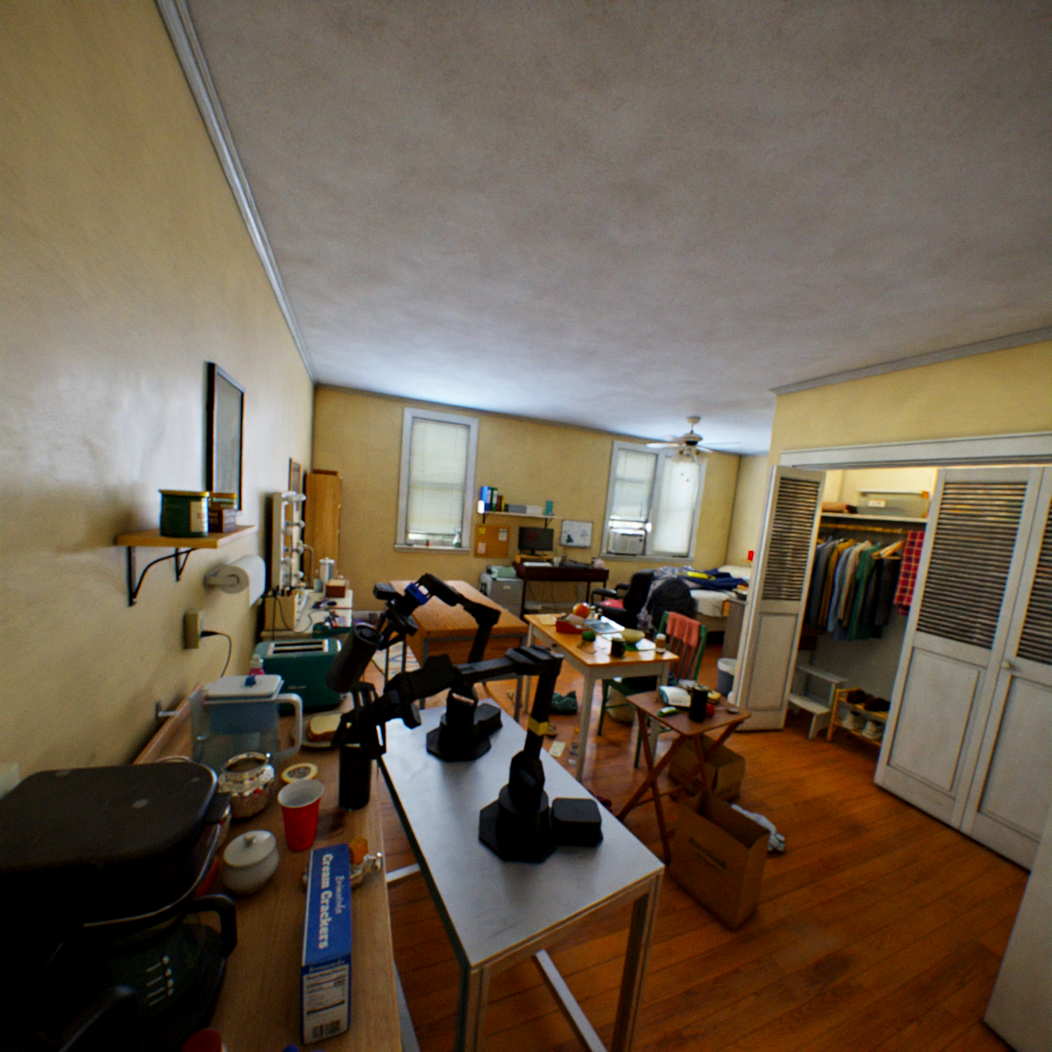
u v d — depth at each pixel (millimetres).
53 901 404
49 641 694
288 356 2879
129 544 895
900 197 1297
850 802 2437
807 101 1028
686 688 2185
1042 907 1210
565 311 2354
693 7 851
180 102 1033
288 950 622
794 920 1662
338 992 517
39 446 652
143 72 853
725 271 1818
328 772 1038
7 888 390
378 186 1482
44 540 674
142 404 971
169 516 933
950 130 1051
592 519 6025
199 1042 422
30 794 484
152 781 531
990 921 1696
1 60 515
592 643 2635
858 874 1913
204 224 1264
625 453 6095
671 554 6690
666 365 3065
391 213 1628
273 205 1624
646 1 849
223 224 1430
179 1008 503
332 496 4119
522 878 886
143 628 1027
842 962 1501
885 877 1904
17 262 580
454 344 3028
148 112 890
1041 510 2004
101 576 841
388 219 1666
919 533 2820
